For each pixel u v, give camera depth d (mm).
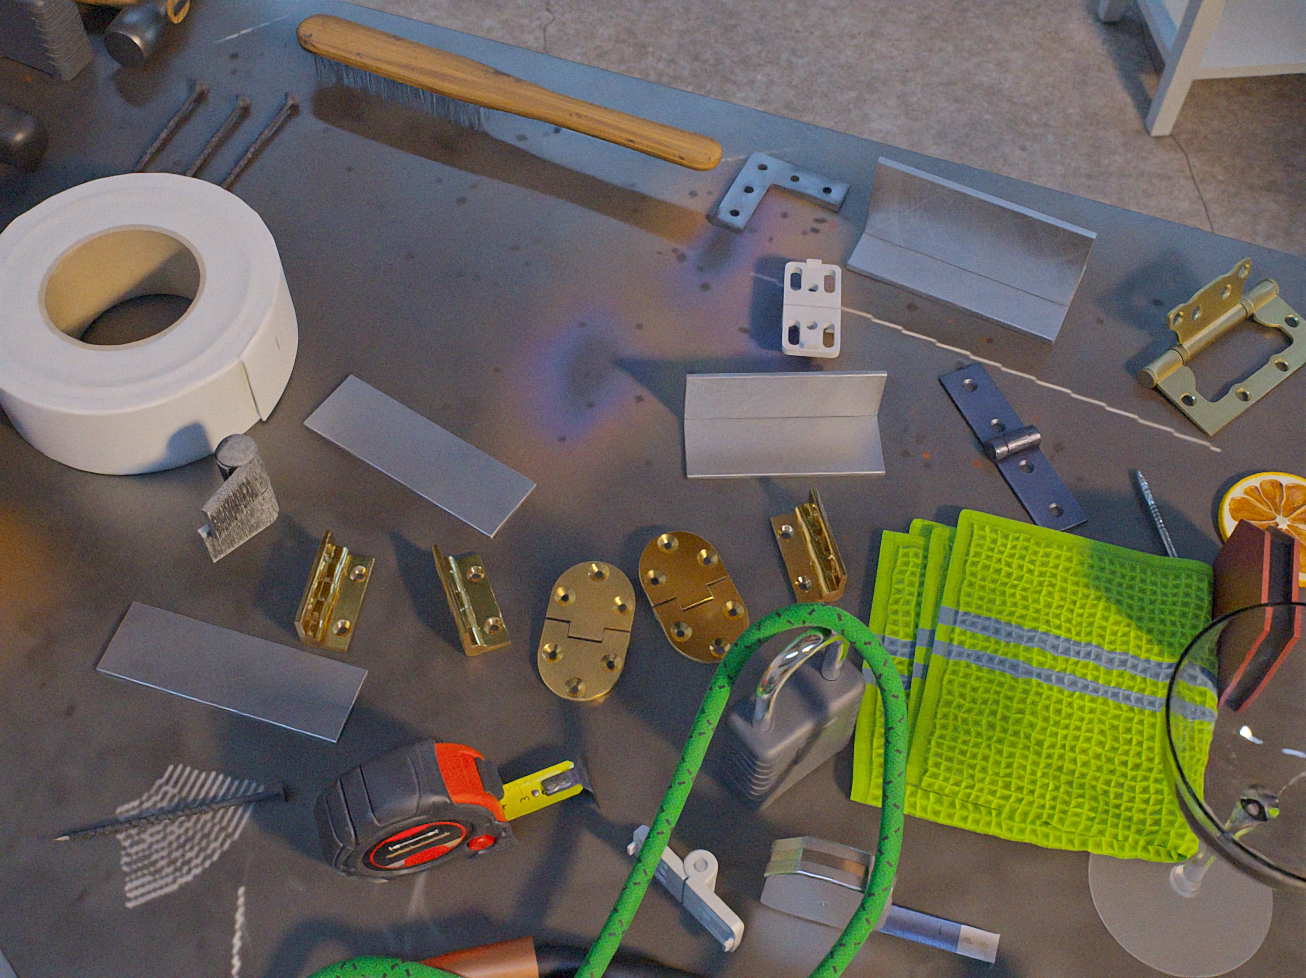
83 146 879
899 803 594
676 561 726
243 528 728
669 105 907
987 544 732
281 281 764
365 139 887
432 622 715
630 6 2246
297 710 686
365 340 806
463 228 850
